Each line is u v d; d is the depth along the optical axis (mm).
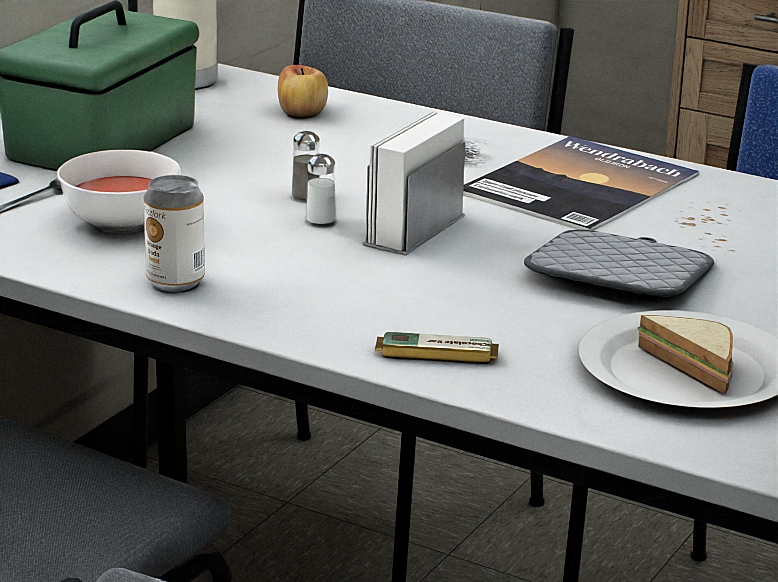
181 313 2142
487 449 2016
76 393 3167
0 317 2948
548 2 4443
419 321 2139
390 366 2036
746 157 2754
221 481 3283
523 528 3168
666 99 4444
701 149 3788
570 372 2033
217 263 2271
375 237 2324
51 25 2897
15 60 2491
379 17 3008
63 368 3120
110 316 2160
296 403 3387
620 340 2092
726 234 2392
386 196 2291
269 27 3428
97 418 3236
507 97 2934
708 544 3137
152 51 2550
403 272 2261
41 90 2488
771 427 1933
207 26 2825
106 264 2260
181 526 2242
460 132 2374
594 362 2027
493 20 2923
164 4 2802
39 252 2287
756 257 2328
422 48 2984
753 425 1936
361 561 3065
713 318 2129
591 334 2083
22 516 2249
